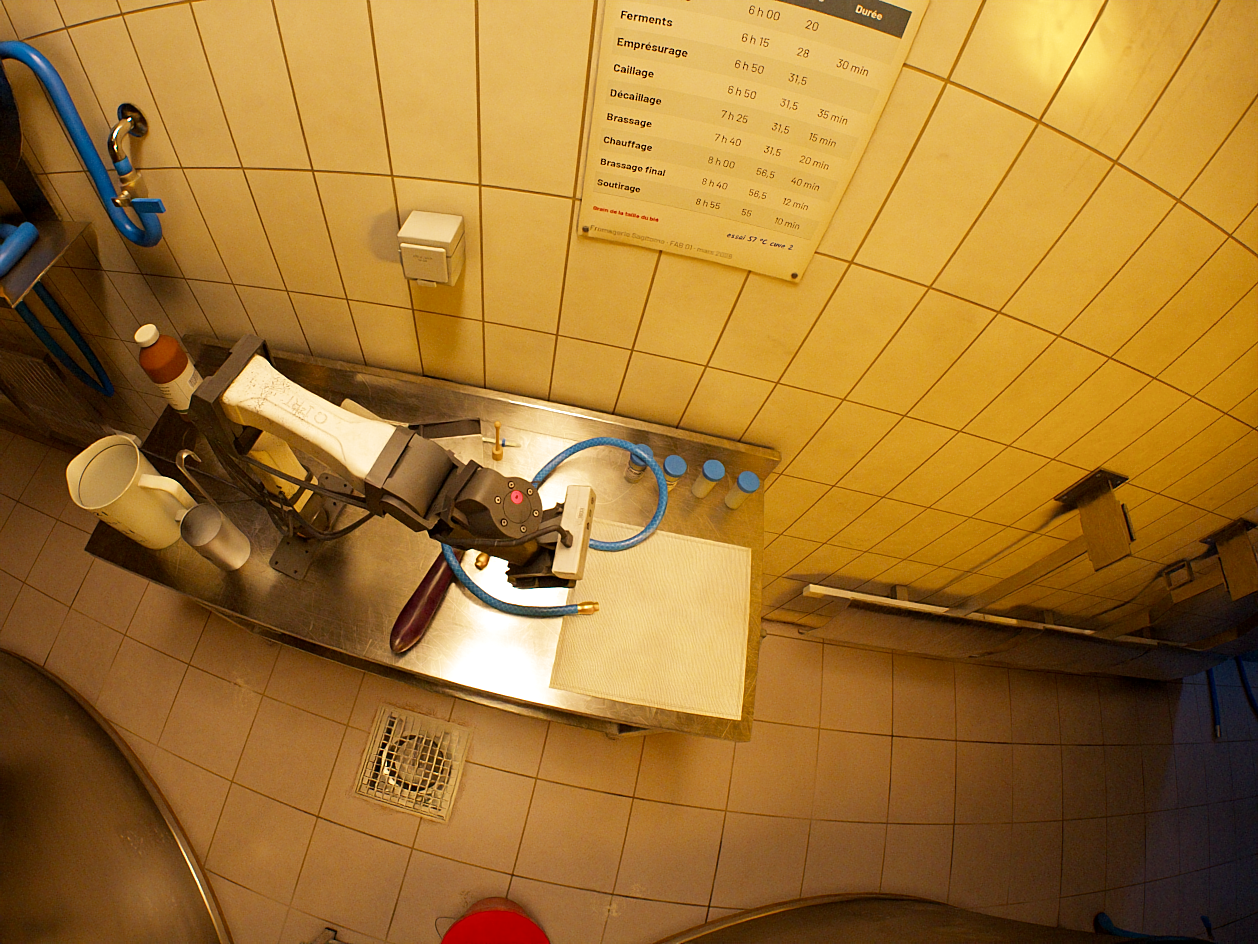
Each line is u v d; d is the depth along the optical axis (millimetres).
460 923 1022
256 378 524
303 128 619
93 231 865
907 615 1130
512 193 645
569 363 891
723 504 950
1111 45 261
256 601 850
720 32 416
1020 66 325
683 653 805
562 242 691
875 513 1018
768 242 598
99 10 487
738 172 536
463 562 894
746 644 808
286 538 900
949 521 966
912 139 434
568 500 529
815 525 1119
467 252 744
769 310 687
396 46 507
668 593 859
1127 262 414
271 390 522
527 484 499
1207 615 952
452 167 631
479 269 767
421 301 852
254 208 753
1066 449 691
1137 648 992
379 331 941
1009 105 360
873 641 1304
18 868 683
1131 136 312
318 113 596
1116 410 584
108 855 955
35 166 738
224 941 1118
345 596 859
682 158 543
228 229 801
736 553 894
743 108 474
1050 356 569
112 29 511
